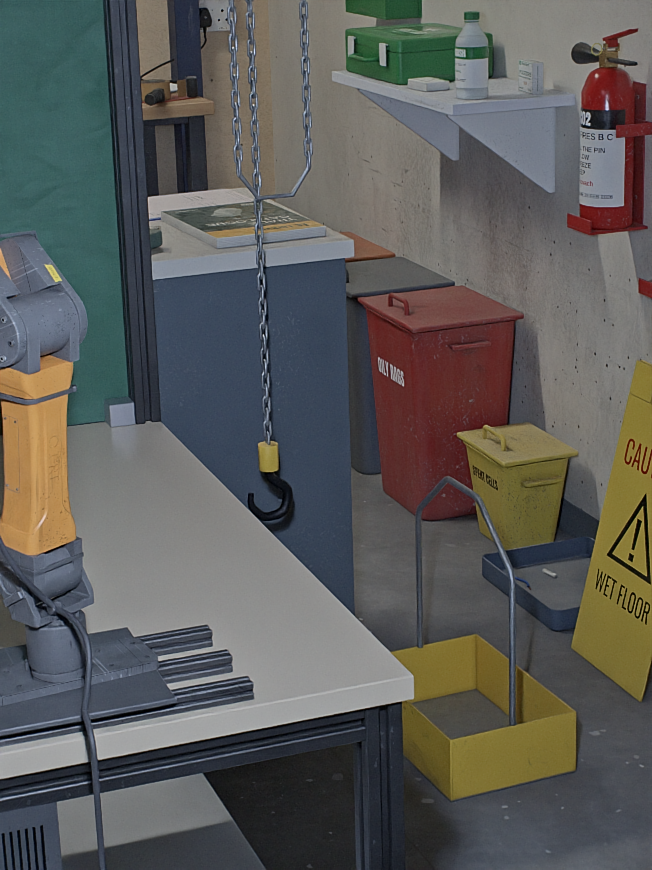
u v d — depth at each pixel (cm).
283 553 232.9
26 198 275.5
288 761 340.6
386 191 524.0
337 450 345.3
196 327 328.5
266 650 205.2
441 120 471.2
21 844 239.8
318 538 349.0
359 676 198.1
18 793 187.2
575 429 436.5
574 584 415.3
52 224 277.8
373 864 204.1
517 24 435.7
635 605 363.3
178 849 266.6
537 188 437.7
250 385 335.4
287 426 340.3
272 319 333.4
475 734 322.5
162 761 192.5
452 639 360.8
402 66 435.8
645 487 363.6
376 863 204.2
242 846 266.9
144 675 193.7
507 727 324.7
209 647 206.4
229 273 328.0
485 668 360.8
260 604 217.6
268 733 194.8
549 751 329.8
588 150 385.7
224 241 328.7
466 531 450.0
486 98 411.7
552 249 434.8
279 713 193.5
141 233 278.1
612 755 339.0
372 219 536.6
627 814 318.6
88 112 274.7
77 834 271.5
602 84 380.8
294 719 194.3
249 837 315.1
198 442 334.7
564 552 429.6
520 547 425.2
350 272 494.6
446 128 472.3
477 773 324.8
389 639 390.9
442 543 442.9
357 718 198.1
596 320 419.6
